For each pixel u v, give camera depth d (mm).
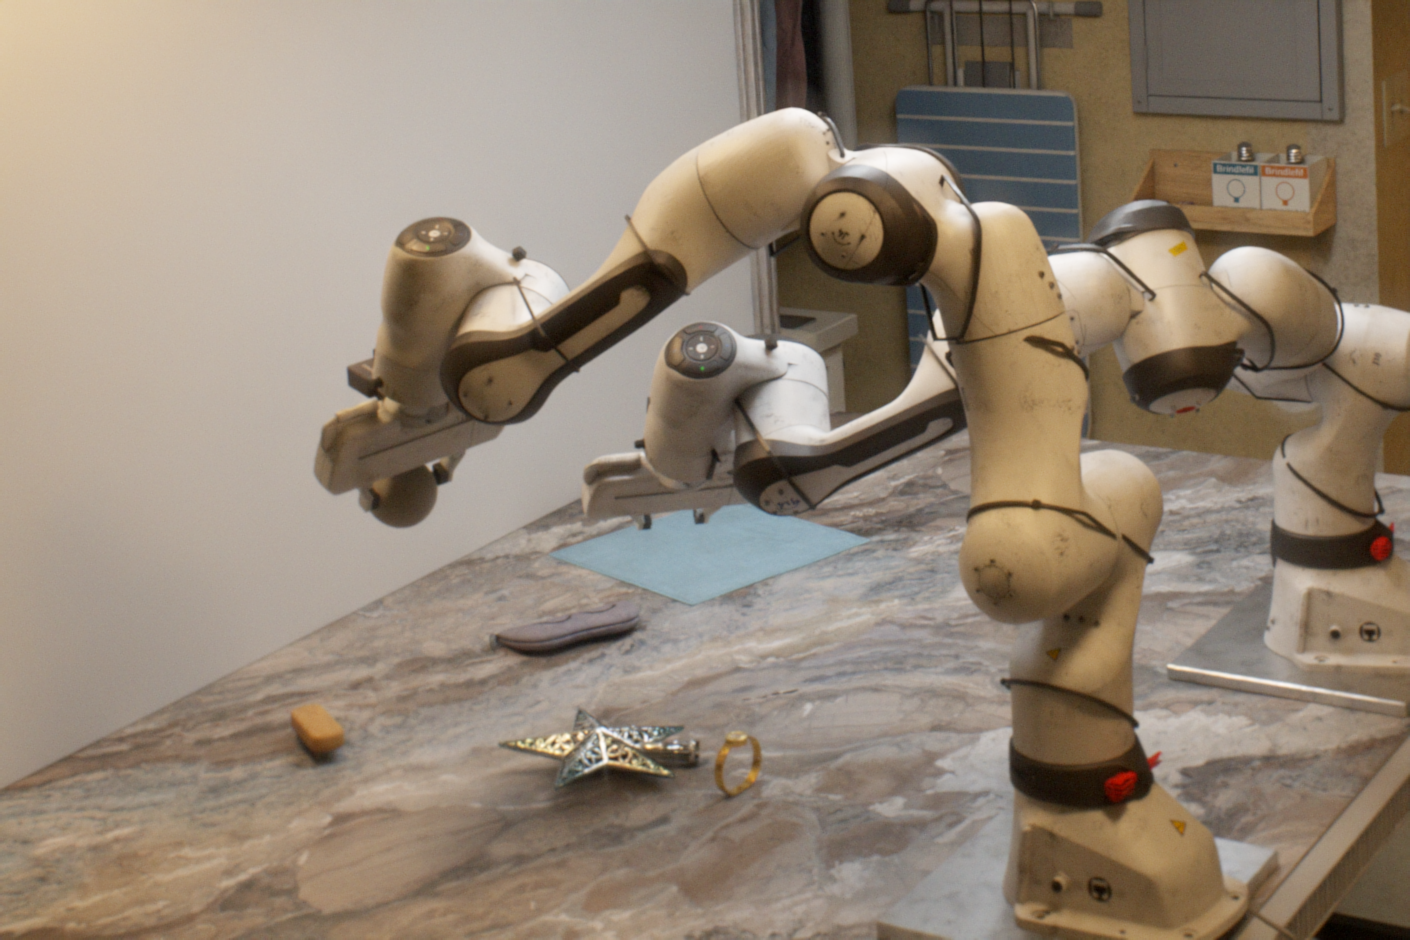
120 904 2413
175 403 2887
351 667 2974
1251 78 4317
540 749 2637
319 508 3096
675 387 2492
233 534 2972
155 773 2707
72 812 2623
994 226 2211
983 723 2712
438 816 2563
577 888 2392
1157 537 3255
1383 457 4341
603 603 3135
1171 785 2537
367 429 2435
